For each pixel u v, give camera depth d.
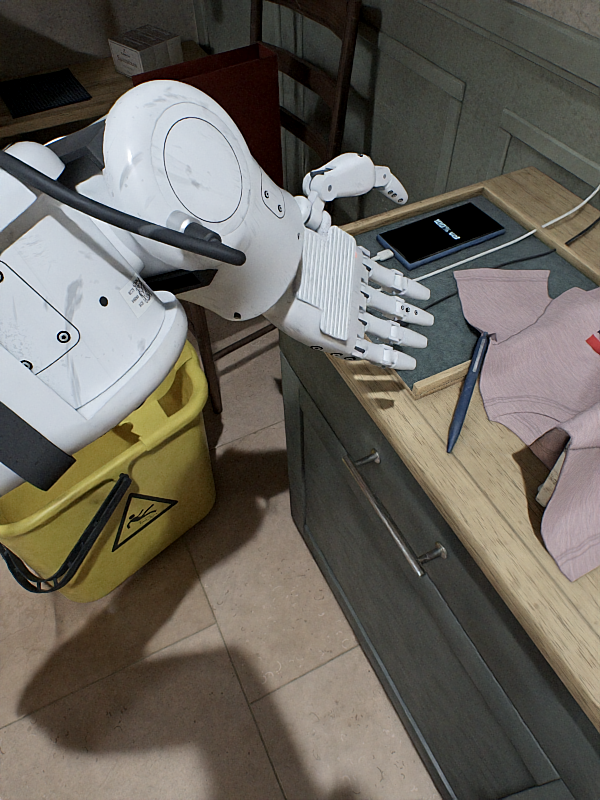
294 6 1.221
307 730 1.095
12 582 1.294
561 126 0.822
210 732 1.097
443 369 0.594
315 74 1.233
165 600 1.260
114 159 0.216
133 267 0.247
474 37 0.909
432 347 0.615
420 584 0.678
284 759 1.066
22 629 1.228
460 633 0.619
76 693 1.146
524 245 0.723
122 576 1.255
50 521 0.967
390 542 0.723
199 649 1.193
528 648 0.490
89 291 0.213
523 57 0.830
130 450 0.999
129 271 0.235
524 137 0.882
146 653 1.191
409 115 1.133
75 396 0.224
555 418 0.557
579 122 0.793
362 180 0.363
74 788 1.046
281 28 1.492
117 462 0.985
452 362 0.600
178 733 1.097
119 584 1.282
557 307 0.631
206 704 1.128
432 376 0.572
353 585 1.018
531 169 0.850
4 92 1.838
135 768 1.063
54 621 1.237
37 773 1.062
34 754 1.081
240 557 1.319
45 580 1.050
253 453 1.499
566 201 0.795
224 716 1.114
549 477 0.473
